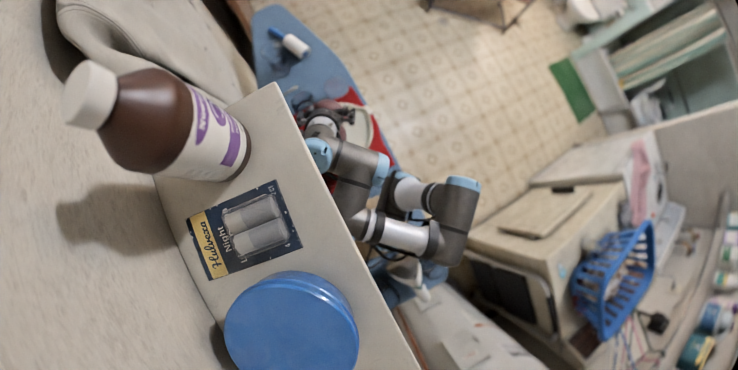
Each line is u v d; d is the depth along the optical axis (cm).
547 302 79.0
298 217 24.8
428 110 176.3
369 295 24.3
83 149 15.2
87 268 11.9
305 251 24.6
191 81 35.1
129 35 18.9
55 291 8.1
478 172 173.5
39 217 8.8
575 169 128.6
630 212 76.2
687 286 38.8
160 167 13.5
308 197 24.9
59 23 9.3
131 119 10.3
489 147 174.7
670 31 57.3
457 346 82.7
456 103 176.7
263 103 25.5
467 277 168.7
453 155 174.3
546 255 82.5
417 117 176.0
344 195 42.4
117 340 11.3
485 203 172.1
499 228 132.7
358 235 42.7
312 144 39.1
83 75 7.2
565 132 175.7
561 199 109.6
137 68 19.9
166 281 20.3
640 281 57.7
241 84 103.4
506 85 178.0
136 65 19.6
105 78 8.1
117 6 16.9
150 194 23.7
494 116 176.2
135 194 21.1
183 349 17.2
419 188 56.2
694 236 49.2
